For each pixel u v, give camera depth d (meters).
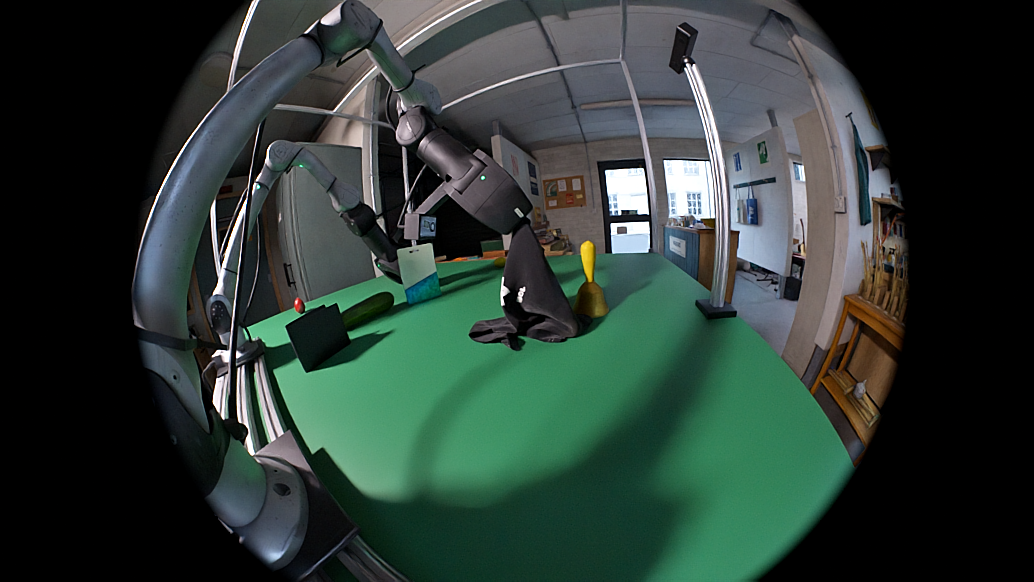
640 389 0.170
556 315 0.287
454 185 0.296
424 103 0.273
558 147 3.685
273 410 0.100
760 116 1.164
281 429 0.084
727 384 0.131
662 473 0.083
